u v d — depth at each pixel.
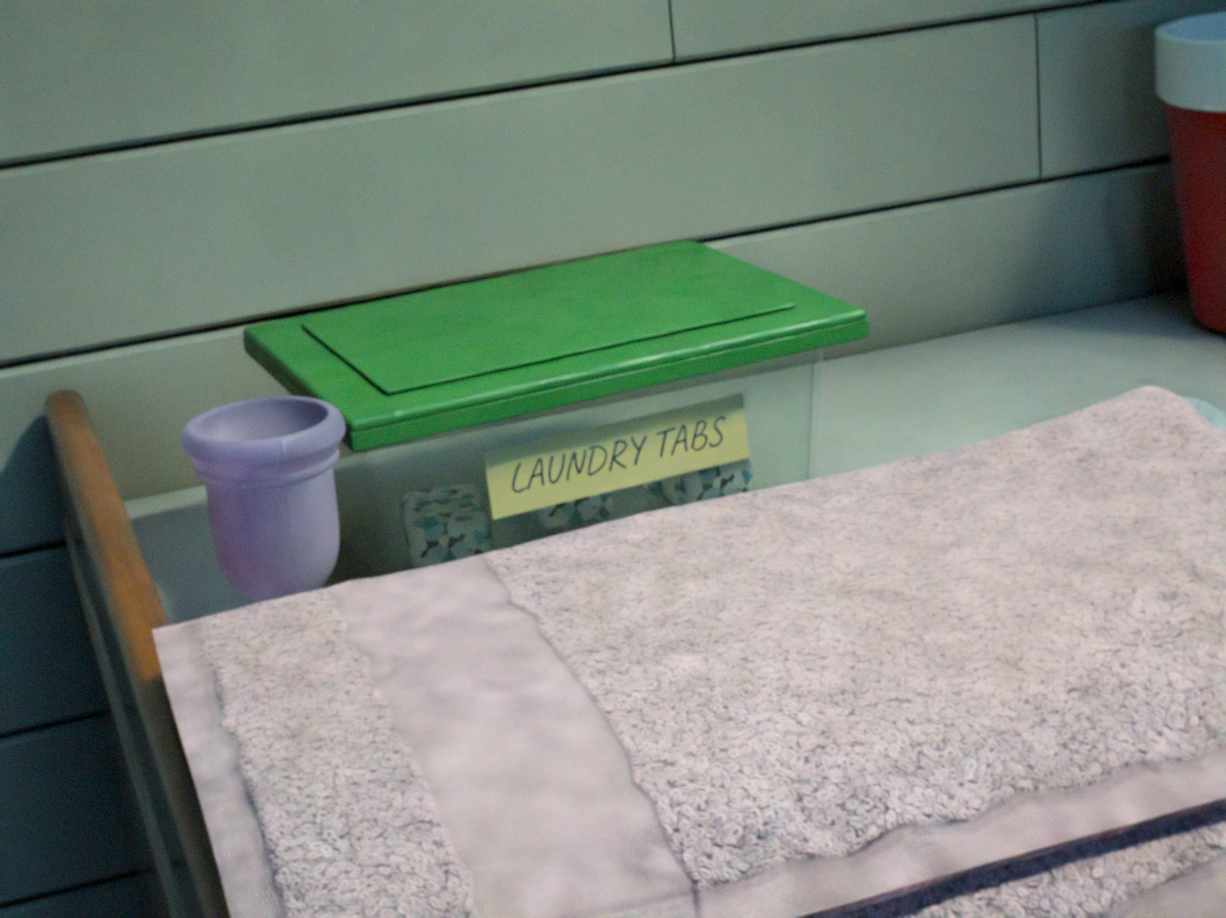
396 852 0.366
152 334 0.731
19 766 0.760
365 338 0.638
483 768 0.385
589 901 0.359
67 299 0.716
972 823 0.373
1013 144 0.826
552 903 0.358
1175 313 0.835
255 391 0.749
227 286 0.734
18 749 0.758
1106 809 0.378
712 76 0.774
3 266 0.706
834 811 0.374
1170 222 0.863
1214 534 0.446
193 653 0.451
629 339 0.609
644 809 0.373
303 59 0.720
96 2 0.691
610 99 0.763
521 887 0.360
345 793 0.382
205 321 0.735
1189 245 0.795
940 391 0.768
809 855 0.368
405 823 0.372
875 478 0.499
